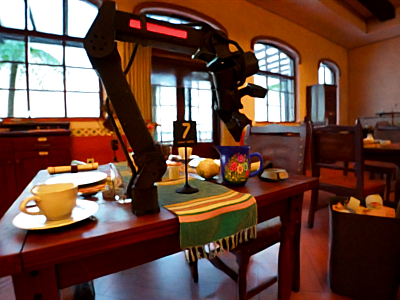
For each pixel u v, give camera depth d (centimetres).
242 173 64.8
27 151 200.4
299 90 522.4
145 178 43.5
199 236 45.3
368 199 115.0
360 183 151.4
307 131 107.5
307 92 534.0
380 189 164.3
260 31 438.5
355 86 660.6
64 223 36.6
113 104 41.9
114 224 40.1
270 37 448.9
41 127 242.2
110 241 36.7
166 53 337.9
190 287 121.5
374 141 221.2
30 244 31.7
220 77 49.4
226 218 50.3
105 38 38.9
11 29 229.6
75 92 275.9
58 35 256.9
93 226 39.0
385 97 592.4
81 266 39.1
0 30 224.0
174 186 68.5
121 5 286.5
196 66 364.1
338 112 646.8
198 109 394.1
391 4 475.9
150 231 40.7
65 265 37.6
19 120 223.2
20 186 198.2
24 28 238.0
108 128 241.8
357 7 496.8
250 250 88.3
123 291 117.6
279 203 70.9
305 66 533.7
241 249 86.8
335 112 532.1
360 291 102.6
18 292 32.4
